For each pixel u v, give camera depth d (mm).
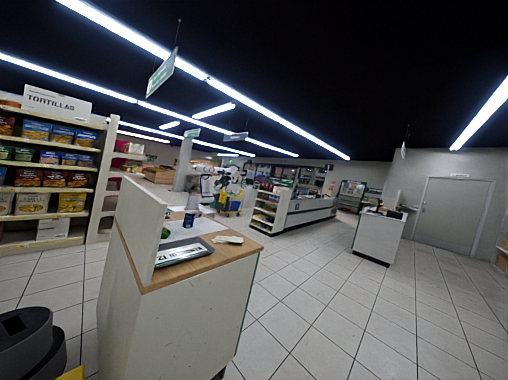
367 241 2570
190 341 658
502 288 2221
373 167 6723
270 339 1101
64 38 1769
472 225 3360
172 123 4648
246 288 852
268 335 1126
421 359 1104
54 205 1979
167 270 585
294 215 3348
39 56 2200
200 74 1953
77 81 2653
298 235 3226
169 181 7905
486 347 1266
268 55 1612
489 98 1742
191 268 615
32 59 2303
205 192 1738
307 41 1389
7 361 621
